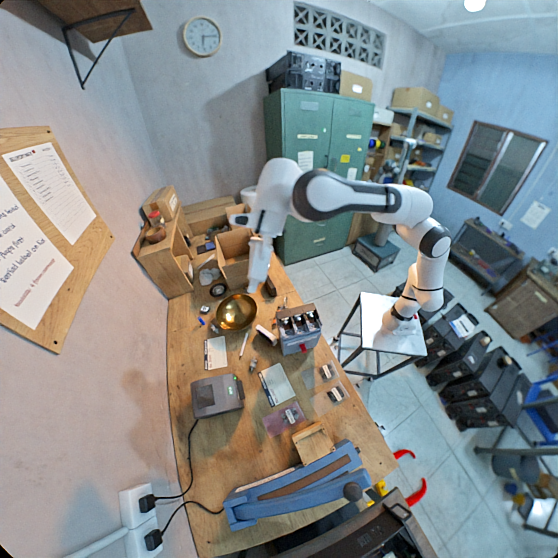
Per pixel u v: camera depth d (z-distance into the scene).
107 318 0.431
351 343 1.580
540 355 1.082
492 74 0.873
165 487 0.311
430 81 1.452
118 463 0.237
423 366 1.337
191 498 0.335
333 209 0.287
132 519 0.154
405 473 0.769
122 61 0.588
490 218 1.701
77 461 0.156
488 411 0.703
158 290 0.871
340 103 1.137
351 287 2.082
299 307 0.612
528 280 1.094
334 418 0.540
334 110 1.167
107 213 0.535
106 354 0.376
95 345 0.347
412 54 1.157
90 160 0.433
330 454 0.409
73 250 0.337
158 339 0.709
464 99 1.335
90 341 0.335
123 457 0.259
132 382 0.436
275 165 0.330
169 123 1.116
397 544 0.218
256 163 1.707
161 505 0.255
